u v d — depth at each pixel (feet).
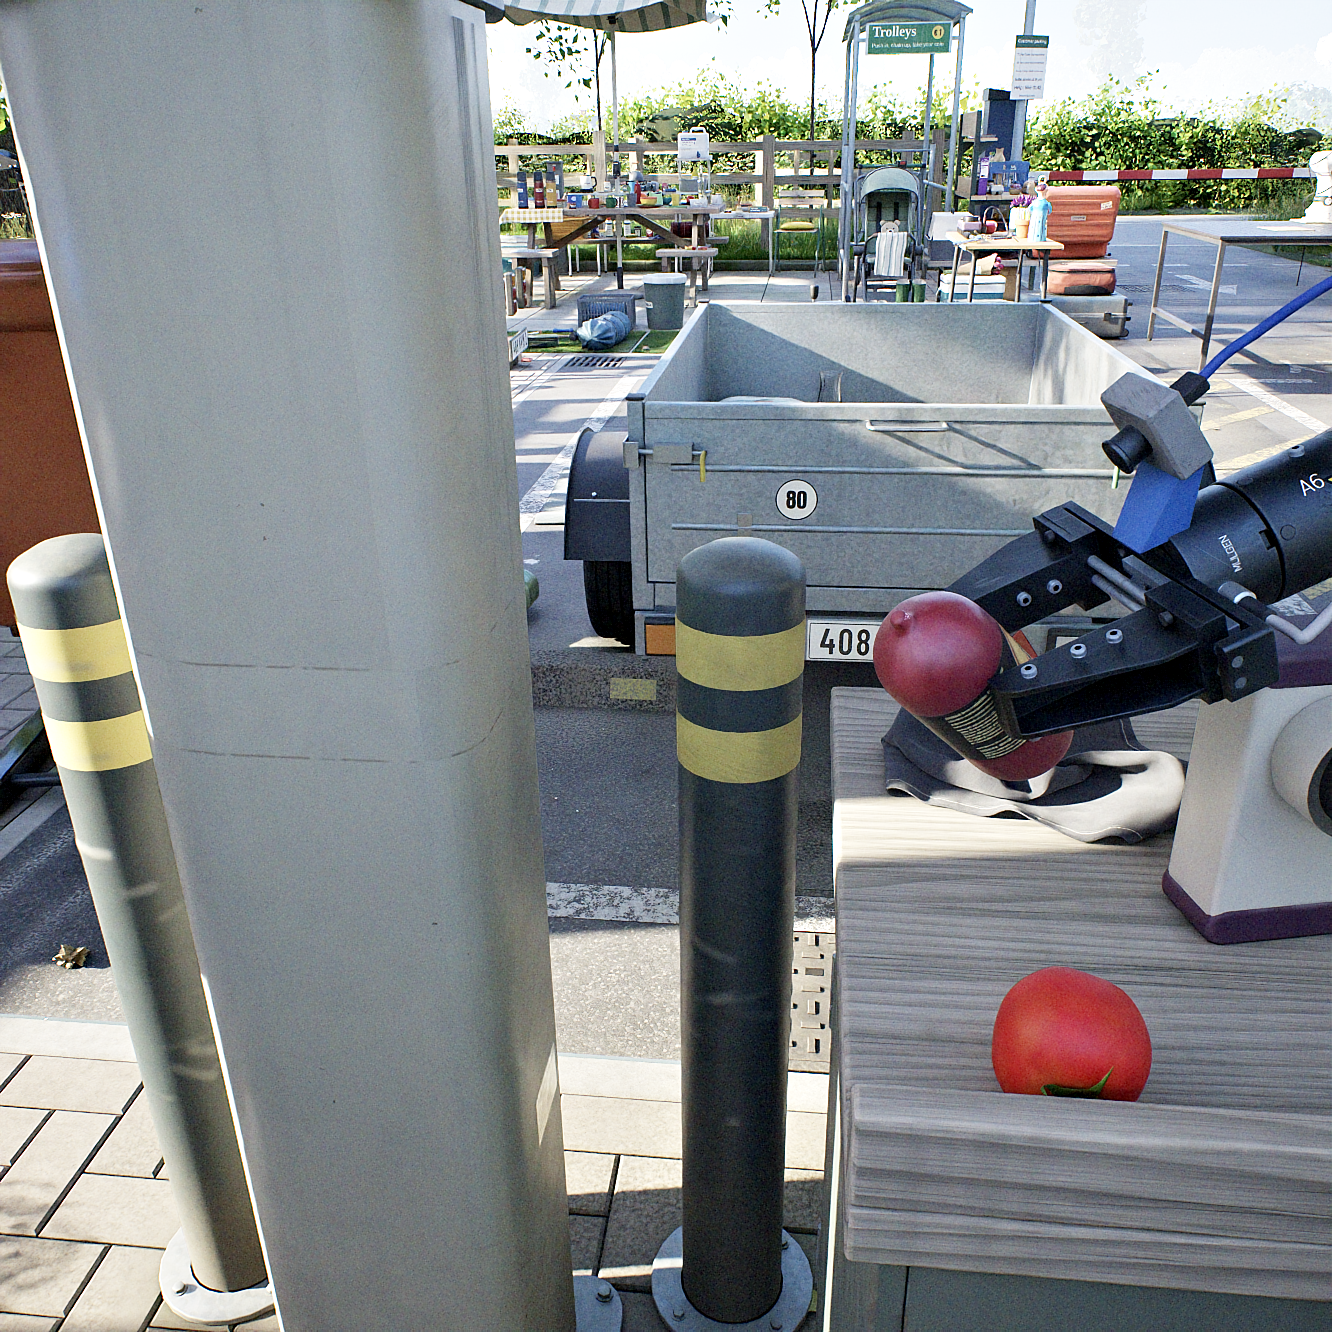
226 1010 3.104
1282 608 10.797
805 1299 4.382
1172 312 29.317
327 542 2.473
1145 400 1.487
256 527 2.477
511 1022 3.140
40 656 3.372
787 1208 4.796
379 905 2.854
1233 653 1.422
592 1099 5.357
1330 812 1.659
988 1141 1.369
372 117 2.141
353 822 2.761
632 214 32.863
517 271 23.043
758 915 3.585
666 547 7.637
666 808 7.697
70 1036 5.789
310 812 2.763
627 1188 4.898
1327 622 1.431
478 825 2.821
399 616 2.530
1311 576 1.592
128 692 3.470
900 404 7.121
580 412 19.255
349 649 2.572
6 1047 5.725
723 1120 3.914
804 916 6.593
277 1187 3.325
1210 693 1.491
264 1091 3.170
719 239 34.511
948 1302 1.508
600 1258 4.611
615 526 9.200
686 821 3.547
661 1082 5.447
